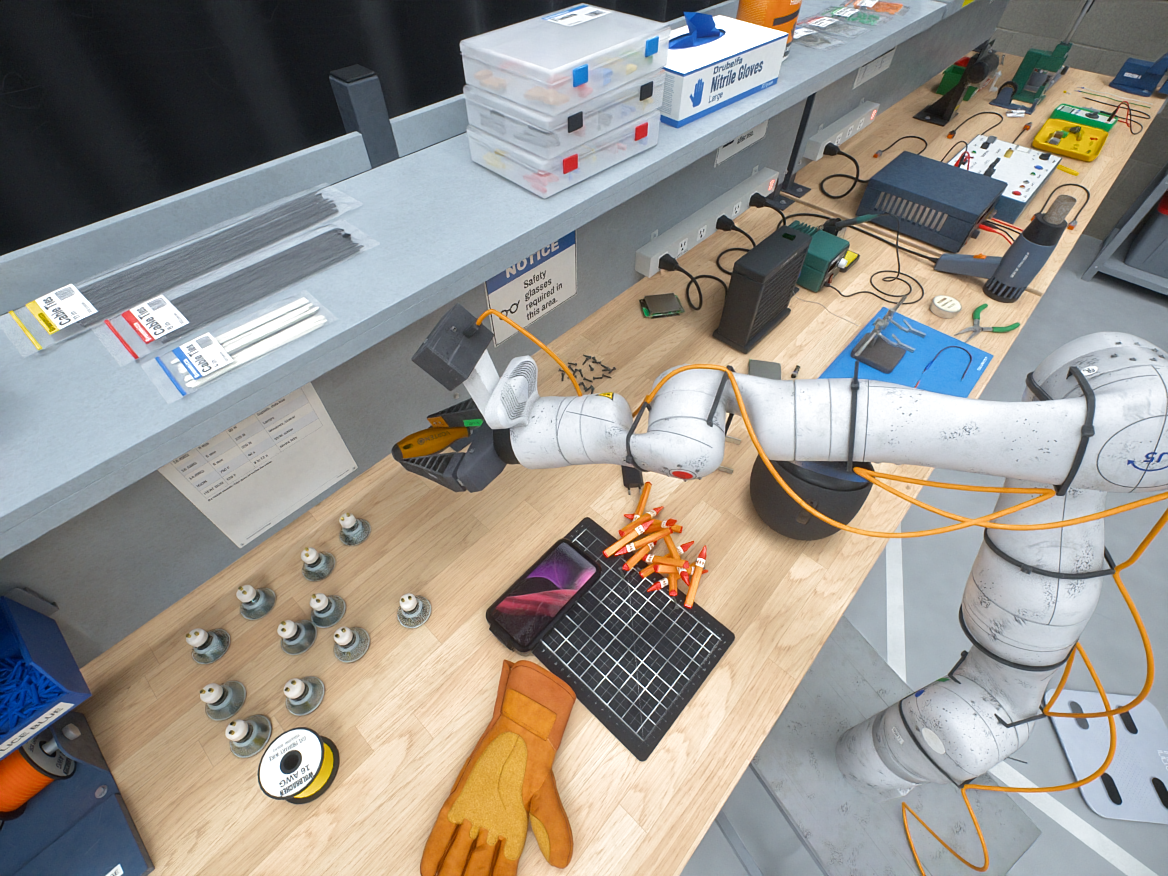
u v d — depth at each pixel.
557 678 0.695
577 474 0.981
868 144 1.853
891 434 0.415
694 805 0.670
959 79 2.077
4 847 0.636
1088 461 0.373
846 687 0.919
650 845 0.644
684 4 1.161
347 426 0.839
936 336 1.223
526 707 0.680
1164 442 0.351
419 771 0.690
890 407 0.415
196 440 0.422
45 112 0.536
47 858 0.621
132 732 0.715
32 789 0.630
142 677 0.758
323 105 0.760
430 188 0.626
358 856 0.636
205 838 0.645
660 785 0.683
